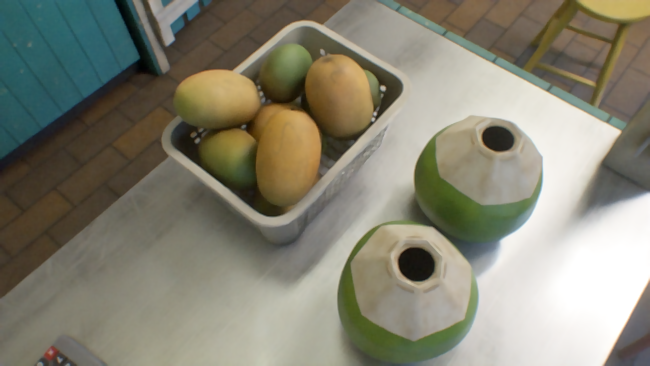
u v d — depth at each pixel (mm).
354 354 628
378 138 722
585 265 685
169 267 686
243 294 667
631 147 709
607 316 650
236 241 705
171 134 645
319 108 625
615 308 656
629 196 737
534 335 639
